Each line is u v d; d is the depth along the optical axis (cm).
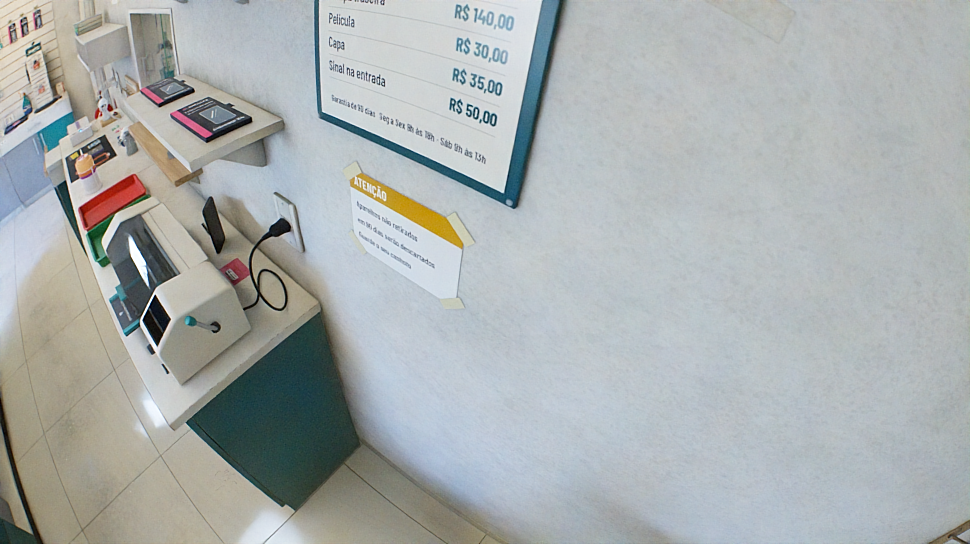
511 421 68.2
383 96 43.0
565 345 49.8
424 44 36.2
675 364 41.3
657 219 34.1
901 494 28.0
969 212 15.2
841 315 27.1
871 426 28.7
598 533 77.4
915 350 22.8
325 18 41.0
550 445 65.6
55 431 103.6
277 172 69.3
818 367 30.6
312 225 71.3
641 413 48.6
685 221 32.6
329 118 50.7
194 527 104.7
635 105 29.8
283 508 121.8
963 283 17.4
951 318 19.1
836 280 26.2
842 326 27.4
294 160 63.3
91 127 138.7
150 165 118.1
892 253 21.7
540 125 35.7
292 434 101.0
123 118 146.5
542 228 42.1
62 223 196.7
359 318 80.5
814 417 33.2
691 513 54.5
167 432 128.3
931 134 15.7
